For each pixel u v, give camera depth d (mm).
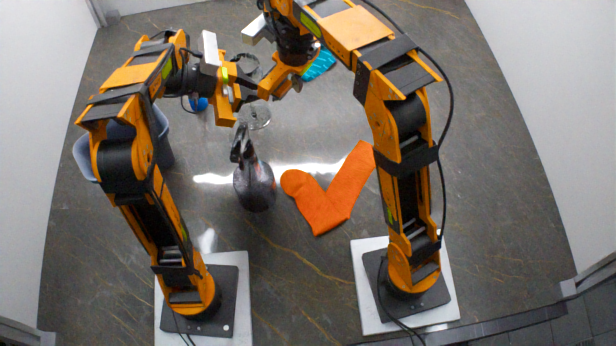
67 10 1026
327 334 772
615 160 652
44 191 899
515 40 982
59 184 952
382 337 765
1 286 678
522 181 918
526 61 947
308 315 792
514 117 1010
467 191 911
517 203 891
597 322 1385
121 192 487
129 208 566
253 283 826
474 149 965
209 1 1270
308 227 882
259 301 808
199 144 994
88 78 1128
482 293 796
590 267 698
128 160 461
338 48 512
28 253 797
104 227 893
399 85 460
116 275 837
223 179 945
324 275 830
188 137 1005
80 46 1122
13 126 779
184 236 620
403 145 548
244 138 715
